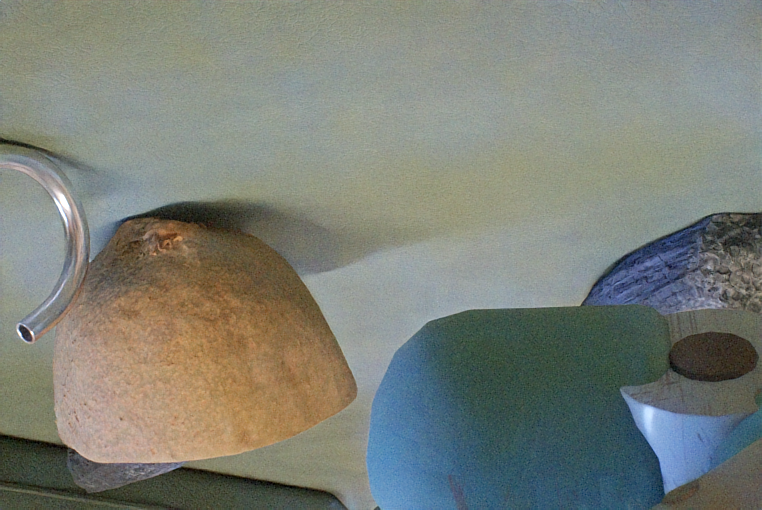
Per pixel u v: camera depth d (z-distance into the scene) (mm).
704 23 304
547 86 326
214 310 354
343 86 322
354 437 576
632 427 158
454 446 160
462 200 379
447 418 160
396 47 308
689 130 348
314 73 316
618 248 413
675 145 355
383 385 167
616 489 159
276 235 394
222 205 375
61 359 371
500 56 313
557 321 165
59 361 372
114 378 356
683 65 320
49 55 304
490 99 330
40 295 425
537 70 319
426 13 296
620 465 158
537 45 310
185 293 356
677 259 397
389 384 165
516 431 159
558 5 296
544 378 160
